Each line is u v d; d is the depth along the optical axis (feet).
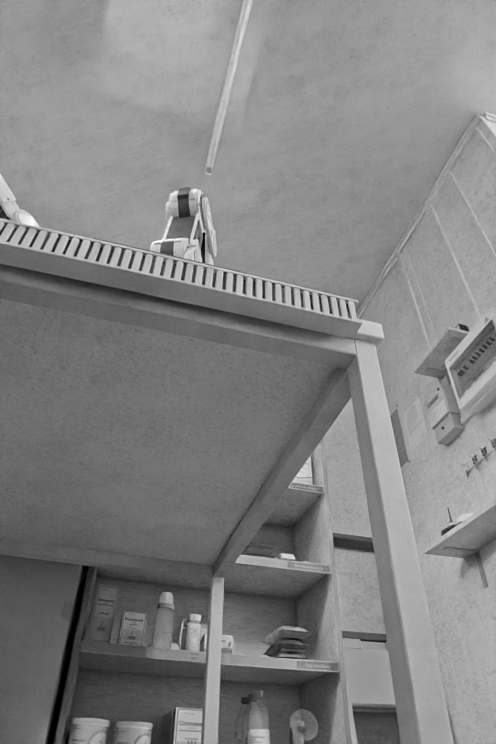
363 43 6.444
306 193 8.148
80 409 2.590
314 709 5.134
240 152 7.632
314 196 8.187
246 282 1.993
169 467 3.028
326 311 2.011
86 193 8.176
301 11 6.173
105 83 6.861
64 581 4.405
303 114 7.178
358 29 6.317
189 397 2.499
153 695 5.160
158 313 1.934
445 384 6.759
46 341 2.205
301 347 2.068
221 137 7.455
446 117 7.157
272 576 5.608
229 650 4.722
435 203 7.952
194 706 5.202
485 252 6.422
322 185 8.034
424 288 7.804
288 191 8.125
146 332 2.156
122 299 1.922
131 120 7.263
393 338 8.516
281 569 5.430
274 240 8.852
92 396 2.505
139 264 1.884
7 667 3.860
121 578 5.766
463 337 6.230
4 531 3.842
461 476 6.047
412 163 7.715
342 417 8.573
